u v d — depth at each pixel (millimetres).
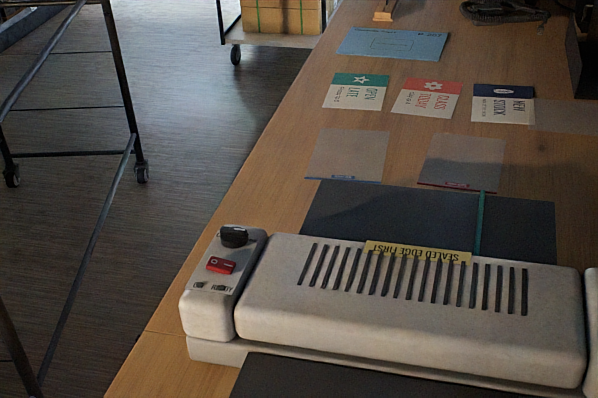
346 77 1328
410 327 673
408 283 722
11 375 1931
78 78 3446
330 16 3560
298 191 1033
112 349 1994
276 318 696
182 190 2624
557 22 1502
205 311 709
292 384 691
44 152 2626
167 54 3635
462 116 1192
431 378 692
